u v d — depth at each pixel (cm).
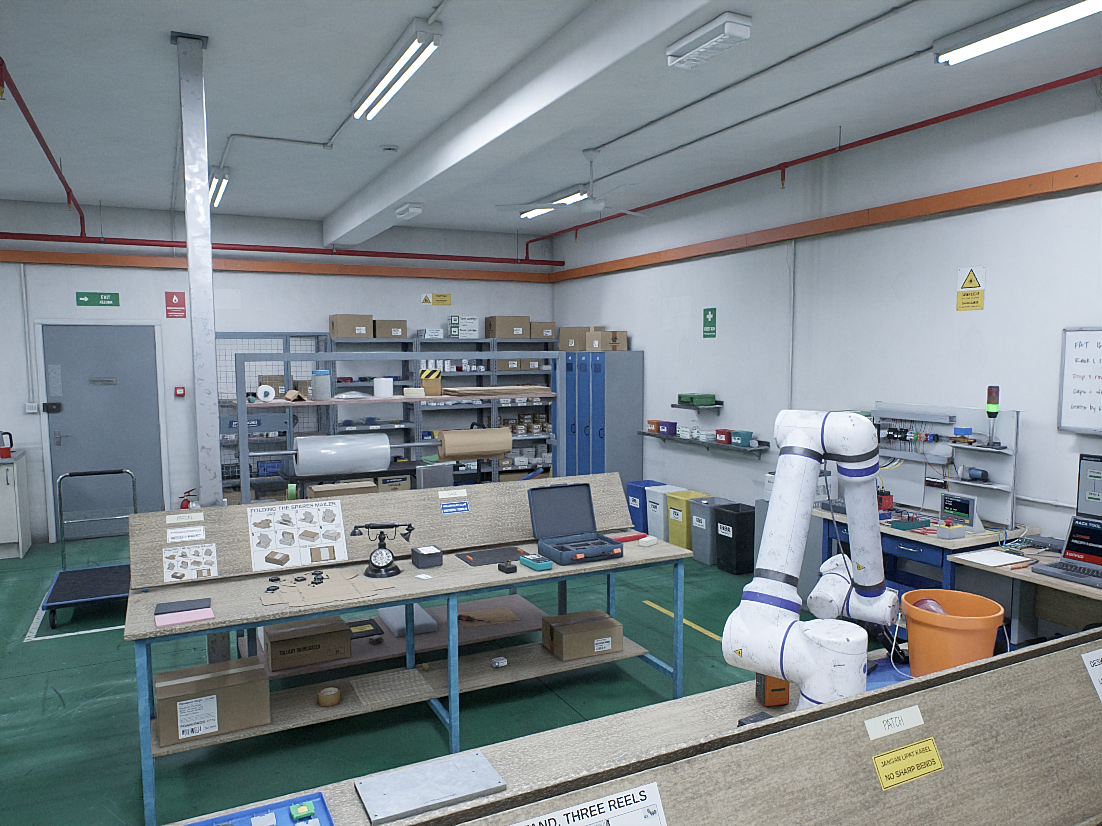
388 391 416.6
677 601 394.0
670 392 753.7
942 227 486.4
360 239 782.6
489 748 198.7
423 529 389.5
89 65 382.2
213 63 380.5
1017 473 451.1
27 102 437.9
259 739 366.8
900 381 519.3
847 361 558.4
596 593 584.4
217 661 374.0
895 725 153.4
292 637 398.9
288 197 710.6
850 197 549.1
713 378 694.3
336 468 399.9
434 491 399.8
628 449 792.6
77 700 409.2
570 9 322.6
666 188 680.7
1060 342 426.2
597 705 399.9
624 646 432.9
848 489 221.7
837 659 191.9
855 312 550.0
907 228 508.9
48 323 734.7
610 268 827.3
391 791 177.0
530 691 416.8
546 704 401.4
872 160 530.9
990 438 428.2
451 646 340.8
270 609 307.1
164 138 512.9
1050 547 410.5
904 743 152.6
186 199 351.9
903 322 515.0
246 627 302.0
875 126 494.7
